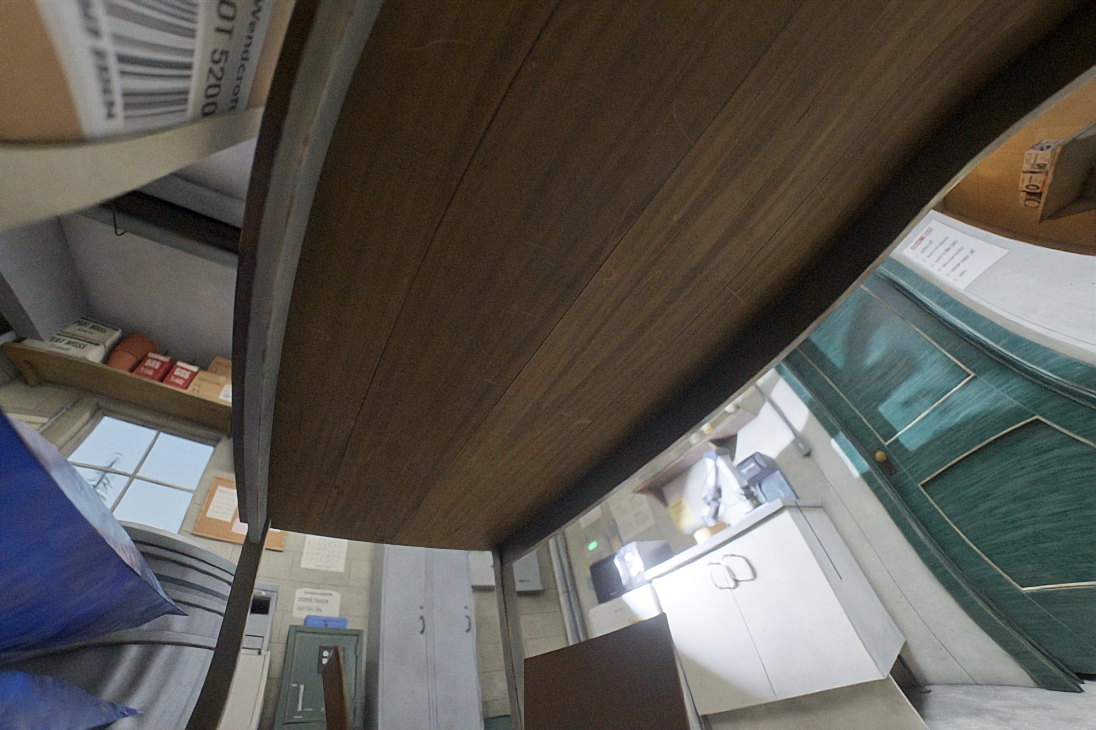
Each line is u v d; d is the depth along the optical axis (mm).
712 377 518
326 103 197
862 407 1691
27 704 227
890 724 820
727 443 2258
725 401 489
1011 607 972
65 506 178
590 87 255
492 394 478
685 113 277
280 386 403
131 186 144
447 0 199
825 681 953
